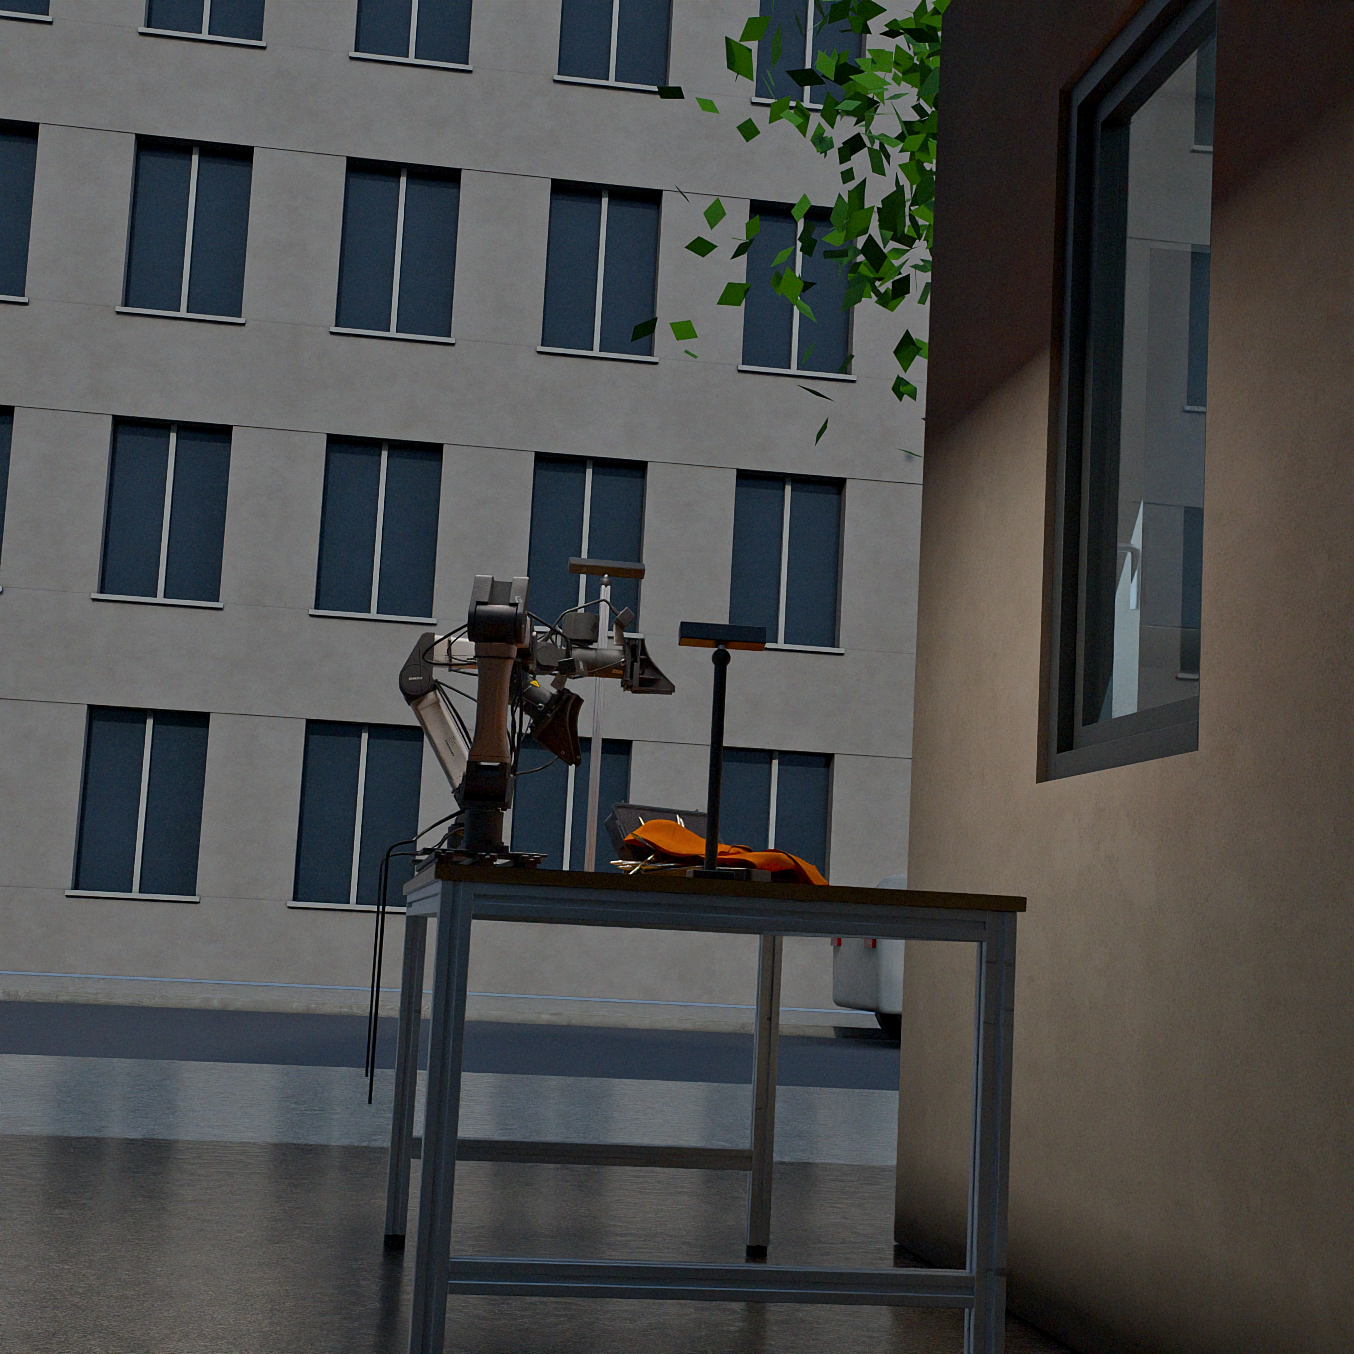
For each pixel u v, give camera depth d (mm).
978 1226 2942
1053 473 4129
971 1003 4378
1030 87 4421
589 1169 6035
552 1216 4997
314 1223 4685
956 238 4930
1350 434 2827
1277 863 2958
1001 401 4466
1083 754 3853
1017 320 4392
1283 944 2921
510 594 3459
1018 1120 4020
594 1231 4782
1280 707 2983
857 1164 6573
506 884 2893
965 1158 4347
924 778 4874
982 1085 2966
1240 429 3194
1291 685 2953
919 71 10117
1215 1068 3122
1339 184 2917
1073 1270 3666
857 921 2974
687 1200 5438
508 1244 4517
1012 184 4501
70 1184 5148
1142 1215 3368
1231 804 3129
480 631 3423
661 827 3601
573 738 3709
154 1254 4158
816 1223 5123
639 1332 3593
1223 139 3346
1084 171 4150
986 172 4713
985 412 4582
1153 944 3397
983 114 4773
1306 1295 2784
